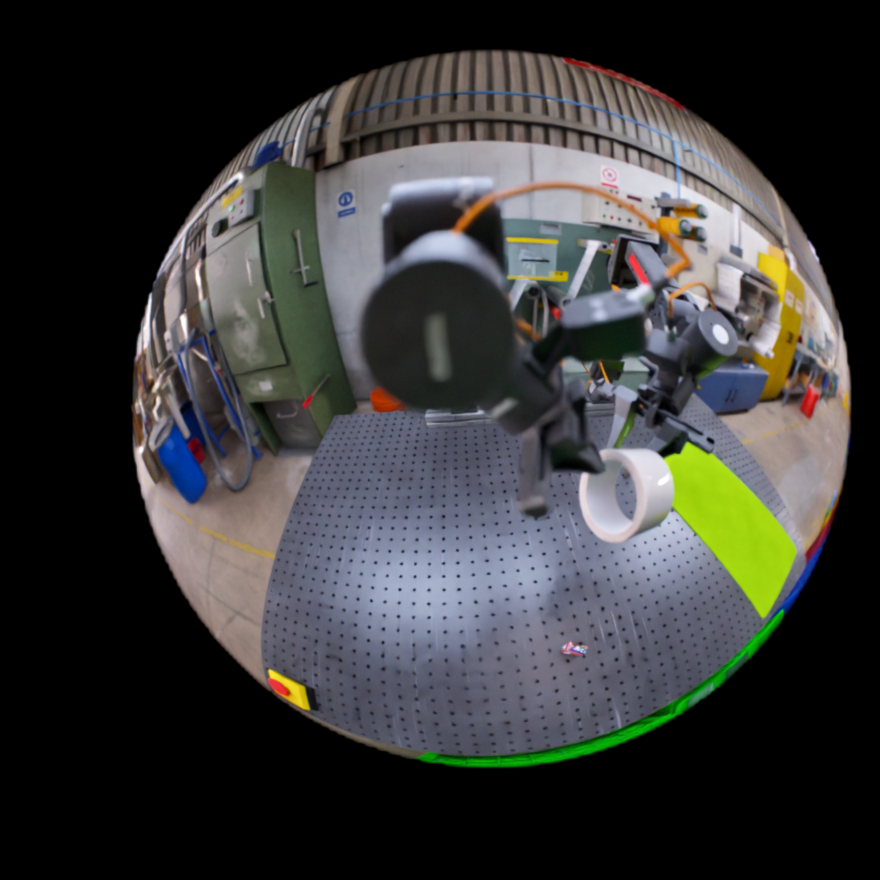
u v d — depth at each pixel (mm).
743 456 568
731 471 532
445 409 104
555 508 507
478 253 111
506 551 436
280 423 1542
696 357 247
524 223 1271
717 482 508
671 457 595
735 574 305
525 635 309
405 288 86
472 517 495
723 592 287
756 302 1430
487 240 137
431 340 94
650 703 149
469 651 288
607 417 743
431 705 201
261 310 967
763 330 1610
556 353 160
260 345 1102
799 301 1276
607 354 140
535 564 413
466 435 691
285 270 1041
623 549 424
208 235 601
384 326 90
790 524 329
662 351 224
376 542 440
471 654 284
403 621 322
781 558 267
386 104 776
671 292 315
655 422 285
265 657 171
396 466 601
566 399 187
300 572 360
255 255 815
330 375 1672
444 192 118
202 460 1437
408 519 487
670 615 292
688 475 540
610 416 746
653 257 381
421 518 491
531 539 454
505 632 315
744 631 180
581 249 1370
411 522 482
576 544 439
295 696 104
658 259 378
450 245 104
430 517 499
